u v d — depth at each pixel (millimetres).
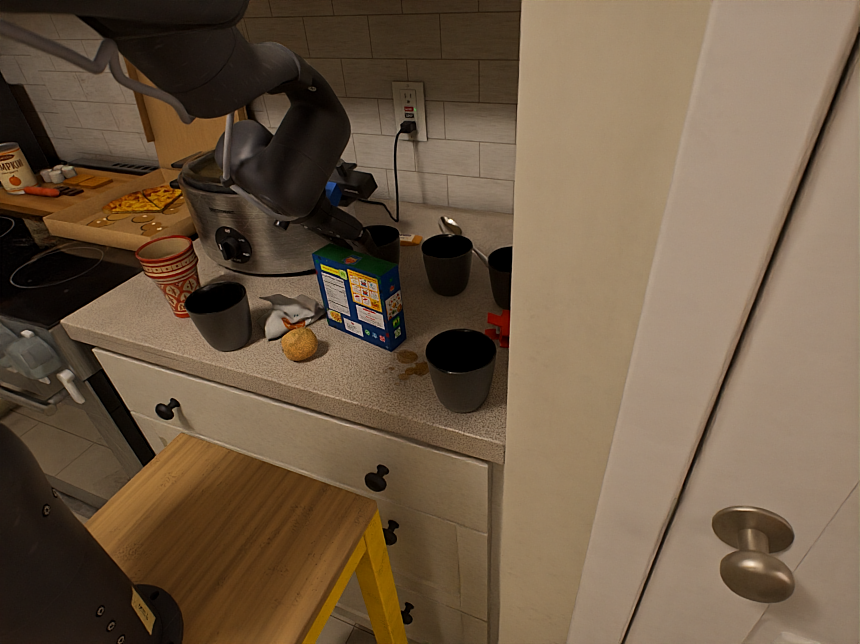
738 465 416
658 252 323
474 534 732
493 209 1093
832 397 351
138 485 595
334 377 683
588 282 372
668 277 330
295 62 476
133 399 922
